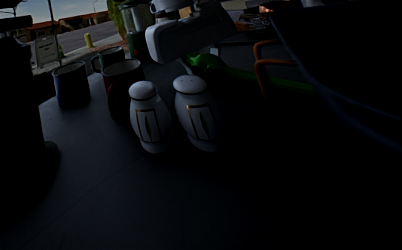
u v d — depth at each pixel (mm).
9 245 130
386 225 96
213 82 271
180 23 295
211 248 103
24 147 178
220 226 112
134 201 139
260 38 466
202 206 125
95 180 166
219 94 256
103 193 151
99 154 197
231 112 213
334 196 113
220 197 128
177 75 358
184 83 186
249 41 441
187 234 112
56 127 274
